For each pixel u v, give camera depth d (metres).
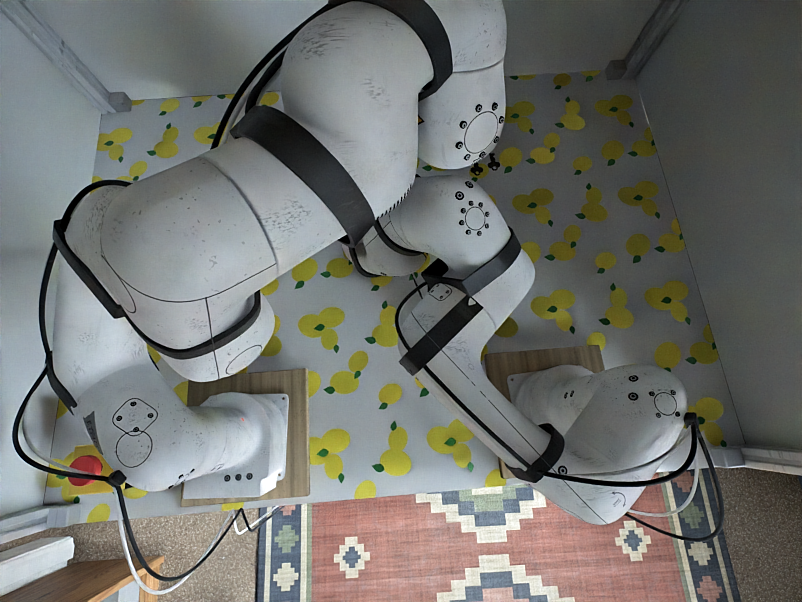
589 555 1.357
